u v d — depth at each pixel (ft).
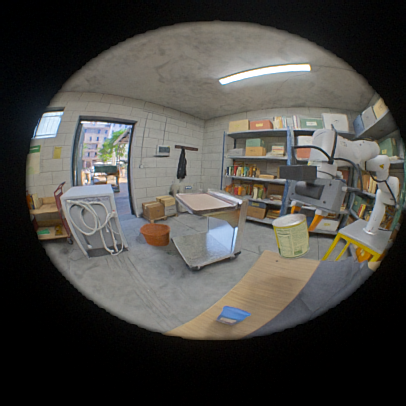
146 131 6.465
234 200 3.456
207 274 2.932
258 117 7.386
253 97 5.622
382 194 0.797
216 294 2.035
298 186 0.799
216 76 3.832
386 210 1.359
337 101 3.318
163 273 2.702
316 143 0.712
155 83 3.967
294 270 0.732
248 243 4.913
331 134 0.613
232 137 8.199
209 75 3.752
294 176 0.640
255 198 6.725
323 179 0.639
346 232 1.256
